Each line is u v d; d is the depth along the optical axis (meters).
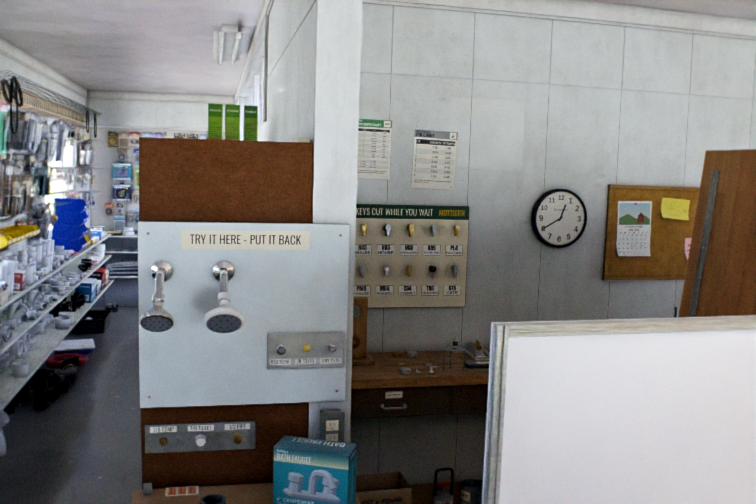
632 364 1.216
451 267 3.548
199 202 1.908
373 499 3.268
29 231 5.104
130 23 4.456
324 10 1.922
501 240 3.605
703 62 3.742
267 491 1.954
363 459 3.574
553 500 1.210
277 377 1.986
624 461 1.234
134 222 8.809
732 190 1.953
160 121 8.785
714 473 1.283
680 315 2.113
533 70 3.540
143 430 1.942
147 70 6.694
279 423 2.022
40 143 5.859
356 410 3.085
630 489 1.244
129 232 8.576
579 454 1.211
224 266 1.911
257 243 1.933
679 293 3.865
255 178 1.933
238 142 1.913
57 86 6.975
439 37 3.420
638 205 3.736
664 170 3.762
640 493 1.249
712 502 1.289
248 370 1.966
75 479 3.998
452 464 3.683
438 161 3.487
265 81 3.712
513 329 1.135
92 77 7.316
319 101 1.946
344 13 1.934
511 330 1.139
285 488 1.840
